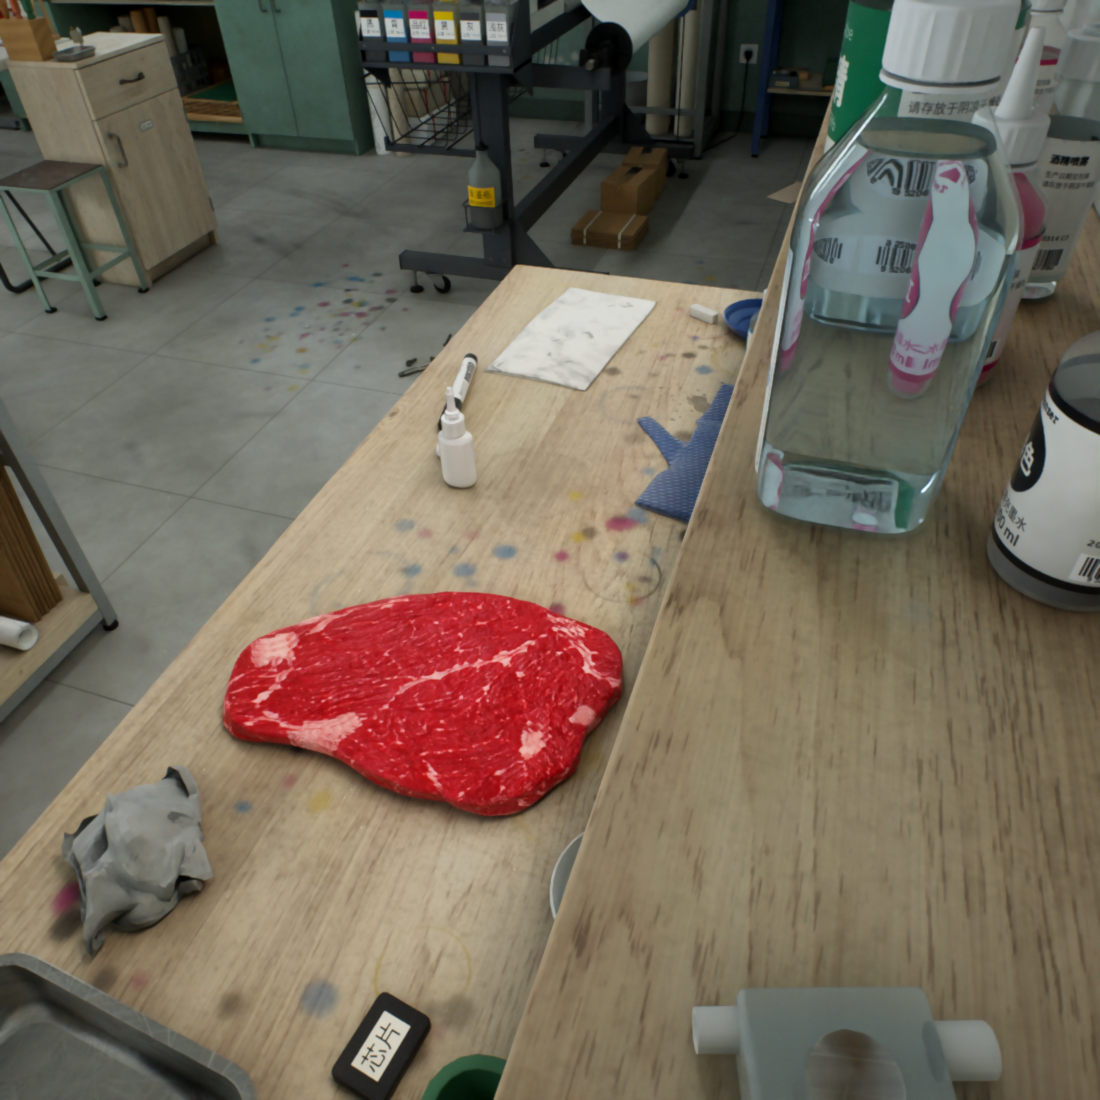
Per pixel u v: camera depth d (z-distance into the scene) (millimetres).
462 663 588
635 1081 164
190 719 581
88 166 2791
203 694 597
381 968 453
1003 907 188
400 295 3004
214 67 4783
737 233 3333
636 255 3201
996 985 175
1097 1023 169
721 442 324
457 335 983
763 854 199
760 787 212
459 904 478
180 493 2176
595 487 761
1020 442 319
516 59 2159
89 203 2954
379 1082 406
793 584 266
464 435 732
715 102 4220
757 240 3276
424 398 882
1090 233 463
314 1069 417
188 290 3094
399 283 3079
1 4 2598
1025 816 204
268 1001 442
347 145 4231
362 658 595
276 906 480
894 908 188
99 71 2702
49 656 1665
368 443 823
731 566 273
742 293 1043
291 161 4182
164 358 2715
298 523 735
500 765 525
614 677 576
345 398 2497
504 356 936
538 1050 169
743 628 253
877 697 232
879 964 179
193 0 3969
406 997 441
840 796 210
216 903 482
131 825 472
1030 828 202
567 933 186
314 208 3681
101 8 4480
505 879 488
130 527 2079
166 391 2560
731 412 340
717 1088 163
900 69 208
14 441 1497
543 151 3963
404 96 4018
